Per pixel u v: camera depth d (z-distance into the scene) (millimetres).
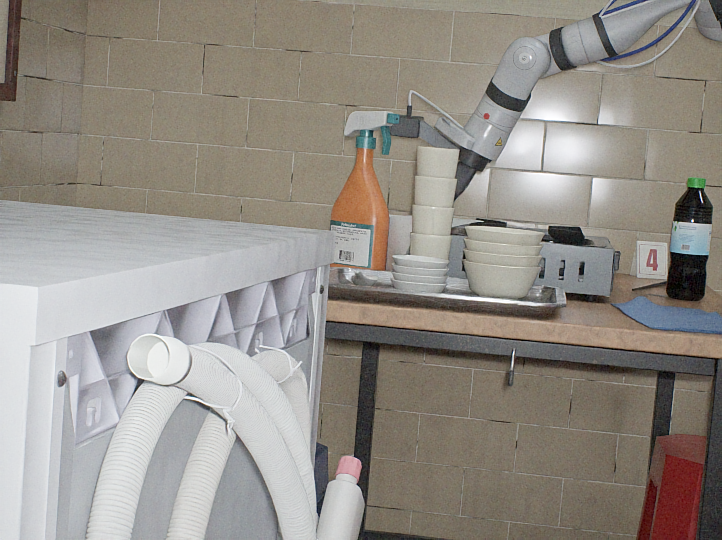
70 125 2859
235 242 1025
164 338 749
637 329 1846
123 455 758
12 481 670
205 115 2885
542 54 2223
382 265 2257
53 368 691
